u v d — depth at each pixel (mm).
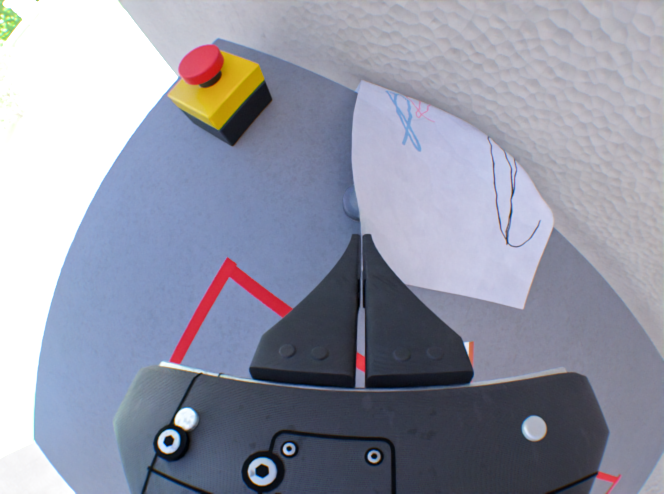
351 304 81
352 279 95
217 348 205
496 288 205
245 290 212
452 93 220
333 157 226
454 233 202
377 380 58
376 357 61
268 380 62
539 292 206
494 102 195
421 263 190
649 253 164
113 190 229
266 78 241
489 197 200
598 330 197
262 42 302
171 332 208
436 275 199
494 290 206
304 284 212
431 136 204
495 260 205
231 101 187
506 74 161
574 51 100
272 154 228
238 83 181
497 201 199
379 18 183
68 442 182
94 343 206
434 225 196
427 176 196
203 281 214
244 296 211
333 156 226
